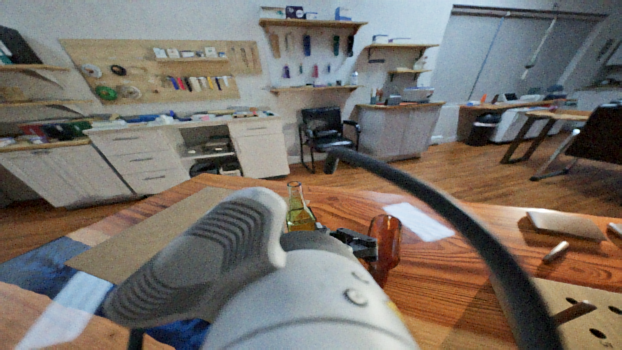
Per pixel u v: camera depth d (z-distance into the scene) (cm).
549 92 364.8
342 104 257.1
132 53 172.7
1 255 141.9
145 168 184.4
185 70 189.9
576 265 40.3
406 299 35.4
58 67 157.6
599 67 351.4
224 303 8.3
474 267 40.9
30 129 164.8
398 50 236.5
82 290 39.8
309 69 220.1
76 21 154.6
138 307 7.8
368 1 199.6
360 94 255.9
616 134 153.6
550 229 48.4
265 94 224.1
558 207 166.0
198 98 206.5
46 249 51.1
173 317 8.0
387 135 242.9
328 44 210.9
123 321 7.8
